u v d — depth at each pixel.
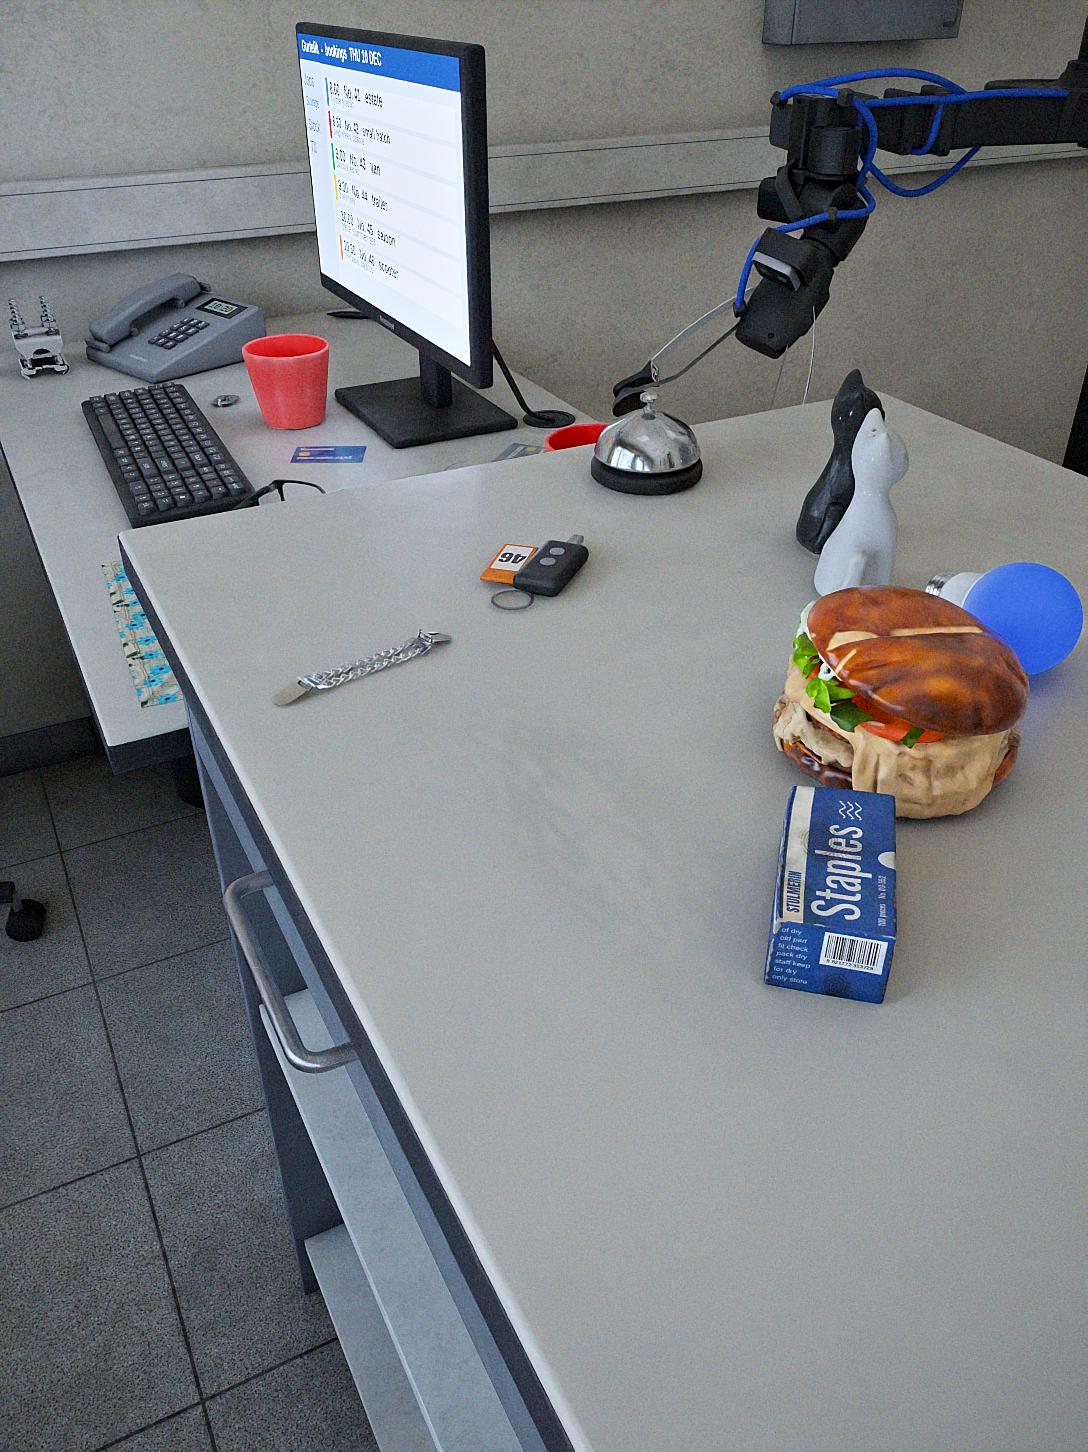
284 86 1.800
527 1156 0.388
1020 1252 0.359
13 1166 1.450
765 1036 0.431
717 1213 0.370
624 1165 0.385
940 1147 0.390
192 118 1.764
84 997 1.685
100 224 1.735
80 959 1.749
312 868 0.512
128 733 0.908
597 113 2.043
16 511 1.928
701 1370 0.329
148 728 0.914
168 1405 1.209
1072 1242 0.361
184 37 1.709
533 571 0.728
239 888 0.646
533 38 1.932
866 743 0.522
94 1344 1.263
